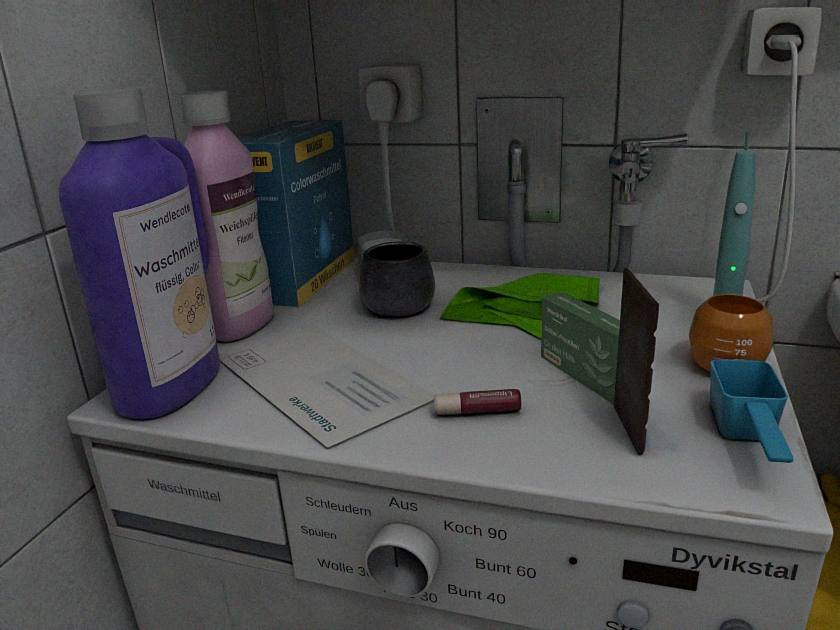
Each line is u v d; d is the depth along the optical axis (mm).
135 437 567
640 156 822
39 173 565
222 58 798
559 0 791
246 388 618
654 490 457
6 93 527
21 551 574
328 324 744
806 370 870
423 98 886
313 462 516
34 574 588
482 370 629
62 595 621
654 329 454
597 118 830
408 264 722
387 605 568
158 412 570
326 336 709
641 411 481
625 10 774
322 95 926
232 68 819
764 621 454
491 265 899
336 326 738
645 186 844
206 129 648
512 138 865
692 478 466
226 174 656
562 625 510
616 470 479
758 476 464
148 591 666
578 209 881
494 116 861
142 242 524
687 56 773
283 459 524
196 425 562
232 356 675
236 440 539
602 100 820
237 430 552
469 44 842
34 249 567
